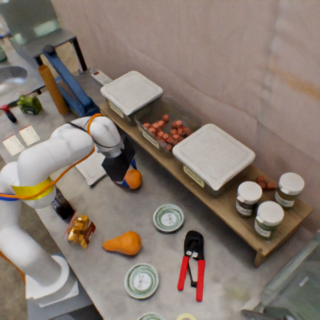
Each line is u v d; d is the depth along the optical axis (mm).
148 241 957
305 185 974
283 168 1011
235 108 1030
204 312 813
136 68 1469
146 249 941
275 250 888
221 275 867
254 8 752
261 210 743
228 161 861
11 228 888
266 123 946
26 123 1377
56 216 1054
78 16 1681
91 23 1604
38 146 750
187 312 818
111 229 998
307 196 998
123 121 1140
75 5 1636
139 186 1090
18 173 738
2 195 809
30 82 1573
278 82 815
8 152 1276
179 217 983
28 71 1639
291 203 810
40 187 752
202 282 843
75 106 1299
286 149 940
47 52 1225
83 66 1624
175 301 839
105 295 871
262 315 689
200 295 822
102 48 1670
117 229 995
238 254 898
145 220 1004
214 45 908
